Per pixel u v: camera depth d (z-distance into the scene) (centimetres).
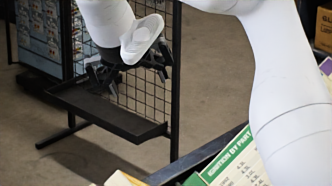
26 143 366.6
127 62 129.5
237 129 173.4
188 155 164.2
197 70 433.1
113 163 353.1
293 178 83.5
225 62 442.1
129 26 131.1
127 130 328.3
